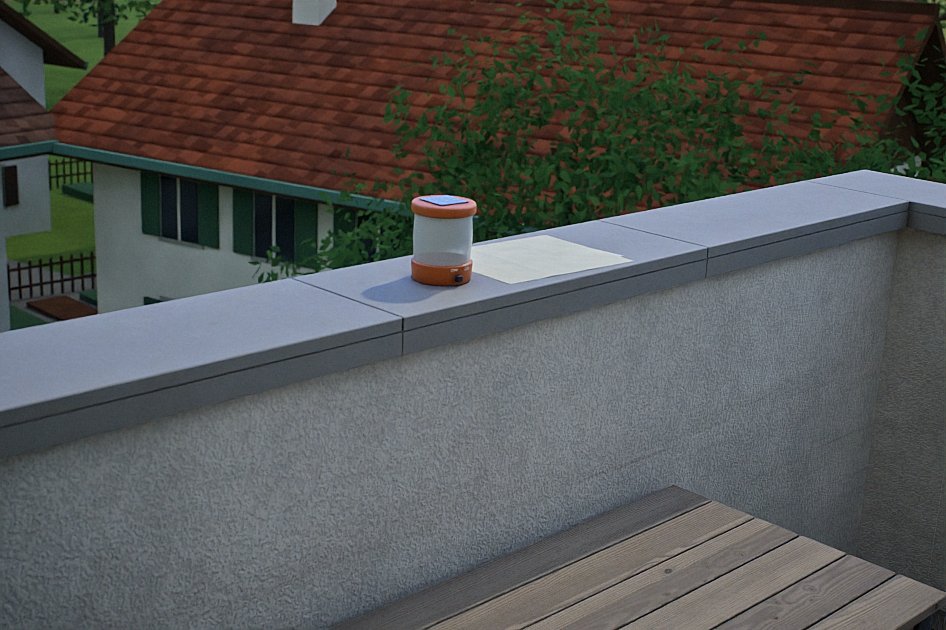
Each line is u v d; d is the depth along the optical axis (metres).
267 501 1.847
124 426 1.620
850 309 2.876
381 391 1.951
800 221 2.637
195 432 1.734
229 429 1.772
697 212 2.675
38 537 1.607
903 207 2.873
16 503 1.575
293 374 1.787
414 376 1.992
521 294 2.072
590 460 2.347
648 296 2.355
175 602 1.775
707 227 2.548
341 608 1.997
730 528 2.320
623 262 2.260
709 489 2.644
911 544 3.060
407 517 2.052
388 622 1.963
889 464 3.065
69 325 1.802
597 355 2.292
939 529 3.004
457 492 2.120
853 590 2.121
